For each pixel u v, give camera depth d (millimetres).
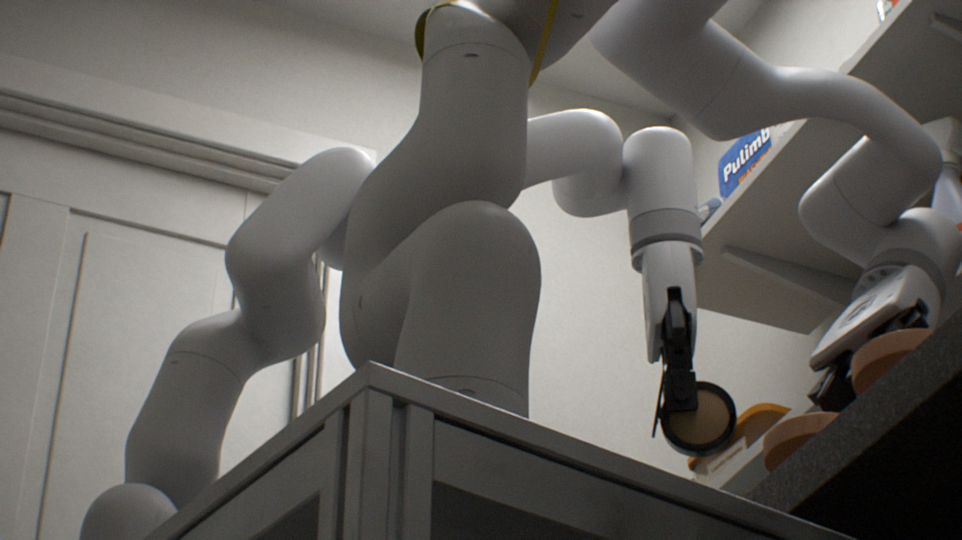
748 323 2631
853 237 1542
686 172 1810
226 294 2604
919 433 1074
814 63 2622
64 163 2603
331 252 1794
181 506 1686
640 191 1800
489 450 862
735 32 2905
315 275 1736
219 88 2725
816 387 1418
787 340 2504
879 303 1386
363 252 1332
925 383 1044
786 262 2273
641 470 918
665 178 1796
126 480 1703
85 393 2412
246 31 2812
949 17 1890
